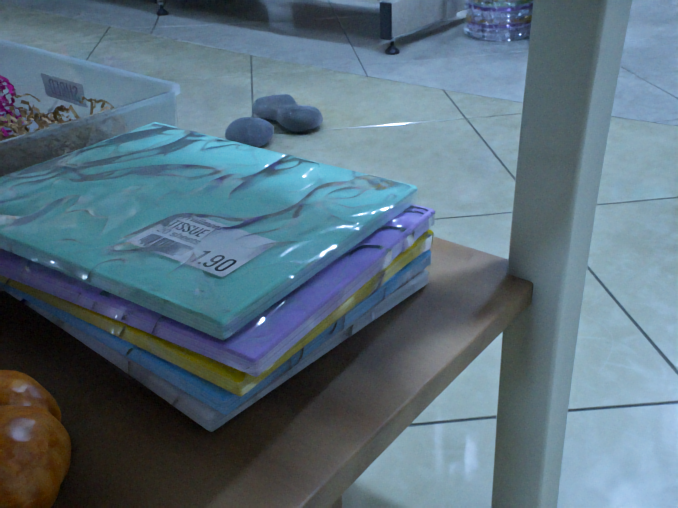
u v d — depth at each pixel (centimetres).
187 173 50.4
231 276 38.0
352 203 45.2
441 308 46.2
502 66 187.2
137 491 34.4
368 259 41.6
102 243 41.8
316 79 185.0
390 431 37.9
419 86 176.1
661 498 66.0
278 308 37.6
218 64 200.6
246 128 142.8
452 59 195.5
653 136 140.2
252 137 148.2
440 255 52.2
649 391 77.9
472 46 206.0
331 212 44.2
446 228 111.5
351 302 41.3
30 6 272.9
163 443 36.9
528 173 45.4
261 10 261.5
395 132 149.4
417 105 163.8
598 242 105.8
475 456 70.5
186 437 37.2
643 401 76.6
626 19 41.7
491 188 123.5
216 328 34.7
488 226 111.5
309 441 36.5
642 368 81.1
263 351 34.5
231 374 35.2
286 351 37.3
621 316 89.7
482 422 74.4
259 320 36.7
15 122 72.8
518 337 51.3
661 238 106.1
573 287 48.8
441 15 216.3
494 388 78.8
